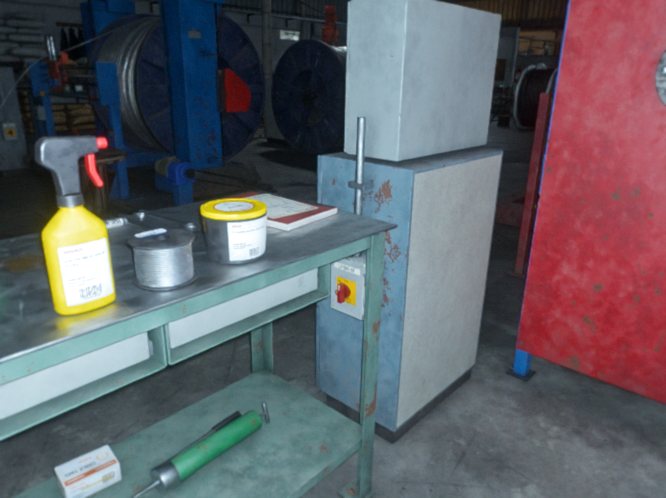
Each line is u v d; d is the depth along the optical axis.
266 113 8.585
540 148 2.853
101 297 0.762
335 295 1.571
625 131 1.610
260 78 5.936
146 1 12.438
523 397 1.935
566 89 1.698
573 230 1.789
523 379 2.039
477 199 1.692
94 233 0.732
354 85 1.439
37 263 0.935
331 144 7.193
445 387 1.863
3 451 1.612
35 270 0.903
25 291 0.818
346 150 1.520
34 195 4.819
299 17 15.675
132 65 4.977
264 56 8.847
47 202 4.579
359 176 1.439
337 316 1.697
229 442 1.300
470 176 1.616
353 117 1.468
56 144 0.679
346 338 1.692
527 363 2.044
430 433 1.731
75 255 0.718
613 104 1.615
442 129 1.537
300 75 7.414
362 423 1.427
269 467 1.272
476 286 1.856
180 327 0.936
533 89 10.834
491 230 1.837
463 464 1.596
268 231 1.149
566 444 1.692
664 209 1.587
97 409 1.819
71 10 11.269
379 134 1.420
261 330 1.652
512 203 4.209
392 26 1.312
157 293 0.820
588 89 1.653
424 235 1.487
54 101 6.708
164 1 4.598
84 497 1.172
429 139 1.496
